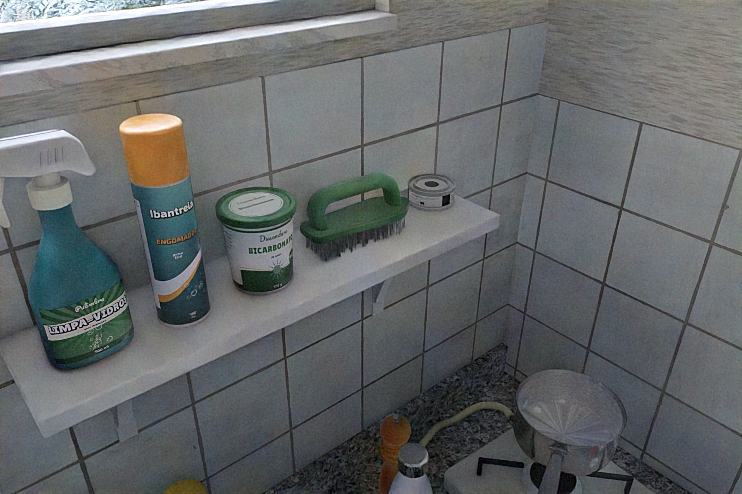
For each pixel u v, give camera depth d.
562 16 1.008
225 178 0.743
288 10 0.745
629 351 1.119
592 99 1.015
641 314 1.075
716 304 0.966
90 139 0.623
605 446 0.989
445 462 1.168
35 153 0.507
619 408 1.052
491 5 0.934
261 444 0.977
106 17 0.632
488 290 1.244
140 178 0.570
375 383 1.115
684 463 1.107
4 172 0.495
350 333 1.013
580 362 1.216
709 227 0.935
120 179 0.660
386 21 0.791
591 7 0.965
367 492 1.109
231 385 0.885
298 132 0.787
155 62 0.621
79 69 0.578
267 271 0.691
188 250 0.619
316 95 0.782
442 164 0.996
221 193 0.748
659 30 0.898
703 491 1.095
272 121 0.755
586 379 1.111
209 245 0.766
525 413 1.128
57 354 0.582
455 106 0.962
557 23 1.018
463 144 1.011
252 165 0.761
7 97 0.566
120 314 0.606
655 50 0.912
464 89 0.960
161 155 0.561
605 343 1.155
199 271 0.642
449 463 1.166
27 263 0.631
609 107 0.996
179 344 0.632
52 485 0.755
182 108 0.674
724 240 0.924
